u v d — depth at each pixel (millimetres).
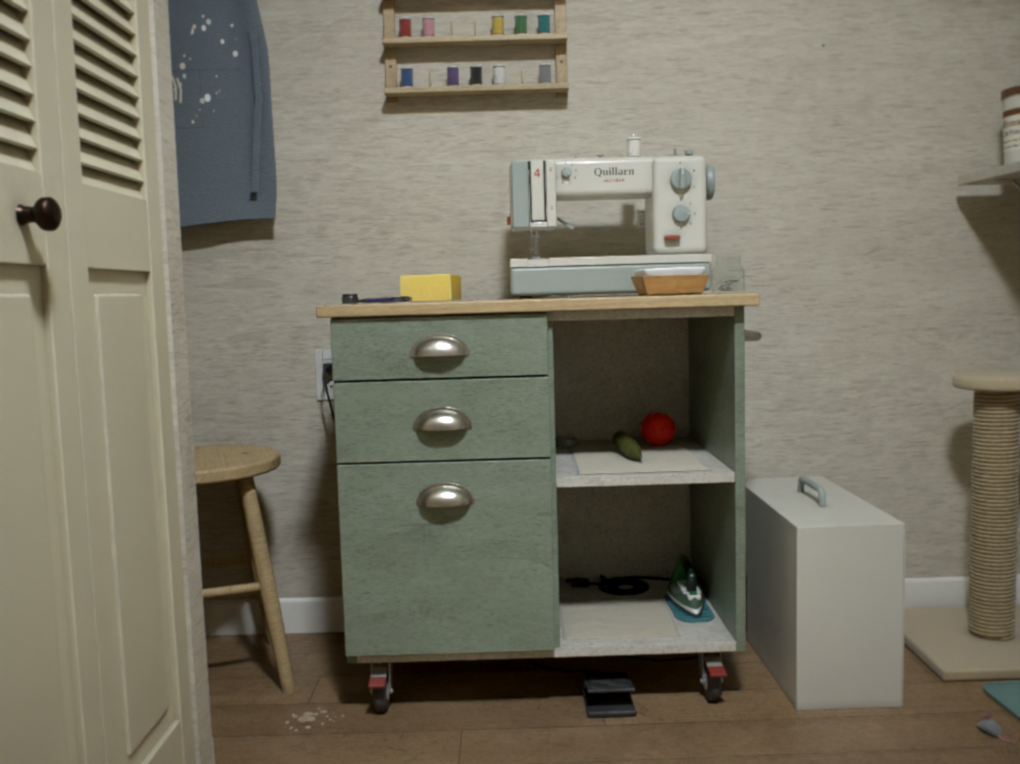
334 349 1615
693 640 1703
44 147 989
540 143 2056
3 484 899
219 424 2107
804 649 1670
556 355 2052
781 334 2101
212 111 1980
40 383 985
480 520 1646
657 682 1823
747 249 2082
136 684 1202
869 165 2068
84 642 1049
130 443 1209
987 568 1906
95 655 1075
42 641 964
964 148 2067
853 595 1662
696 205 1817
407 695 1796
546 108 2049
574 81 2045
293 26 2027
